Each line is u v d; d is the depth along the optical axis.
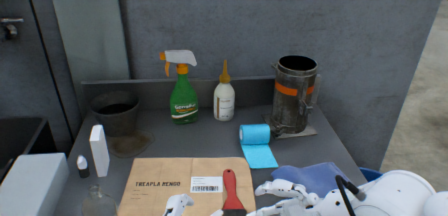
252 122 1.032
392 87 1.217
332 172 0.847
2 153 1.044
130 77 1.065
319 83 1.098
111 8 0.940
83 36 0.973
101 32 0.972
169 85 1.039
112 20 0.958
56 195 0.747
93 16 0.946
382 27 1.087
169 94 1.056
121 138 0.948
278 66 0.909
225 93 0.981
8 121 0.988
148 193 0.775
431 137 2.318
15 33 0.961
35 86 1.059
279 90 0.929
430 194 0.418
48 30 0.973
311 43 1.088
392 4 1.050
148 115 1.050
